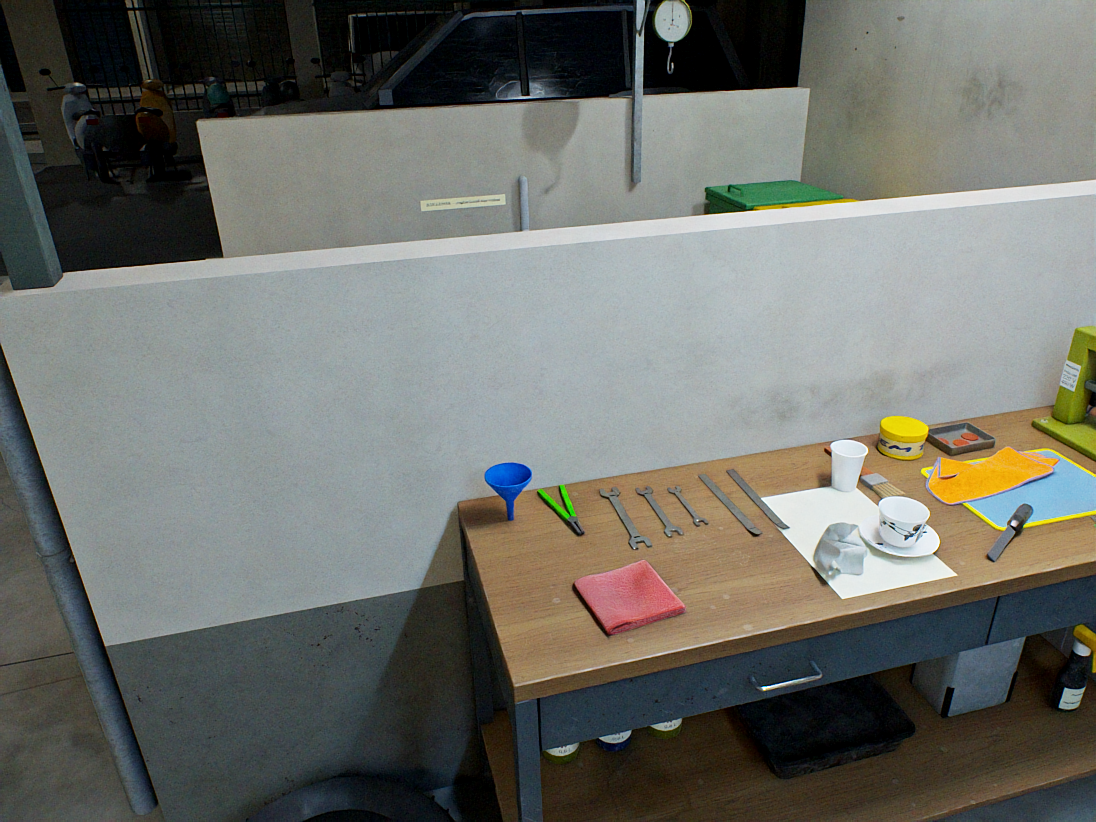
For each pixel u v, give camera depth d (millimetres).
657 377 1632
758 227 1552
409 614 1716
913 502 1450
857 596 1329
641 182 4175
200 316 1352
